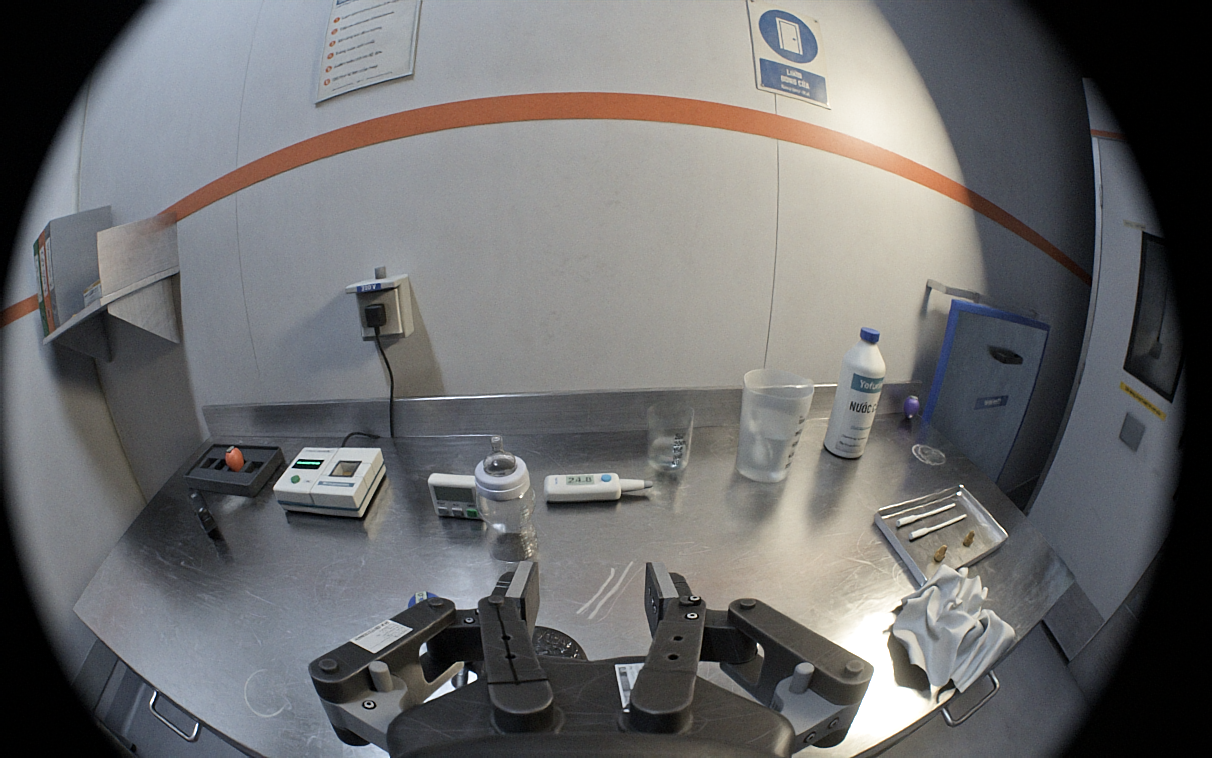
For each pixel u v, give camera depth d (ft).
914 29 1.525
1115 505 1.528
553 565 1.653
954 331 2.418
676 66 1.932
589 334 2.655
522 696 0.213
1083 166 1.660
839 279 2.570
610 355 2.723
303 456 2.015
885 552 1.528
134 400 2.484
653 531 1.833
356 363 2.616
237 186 1.921
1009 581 1.080
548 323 2.608
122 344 2.197
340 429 2.511
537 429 2.597
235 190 1.931
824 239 2.444
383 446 2.455
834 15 1.625
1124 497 1.373
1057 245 2.326
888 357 2.858
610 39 1.837
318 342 2.523
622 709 0.228
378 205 2.191
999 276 2.550
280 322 2.425
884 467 2.137
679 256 2.475
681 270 2.513
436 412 2.505
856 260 2.510
